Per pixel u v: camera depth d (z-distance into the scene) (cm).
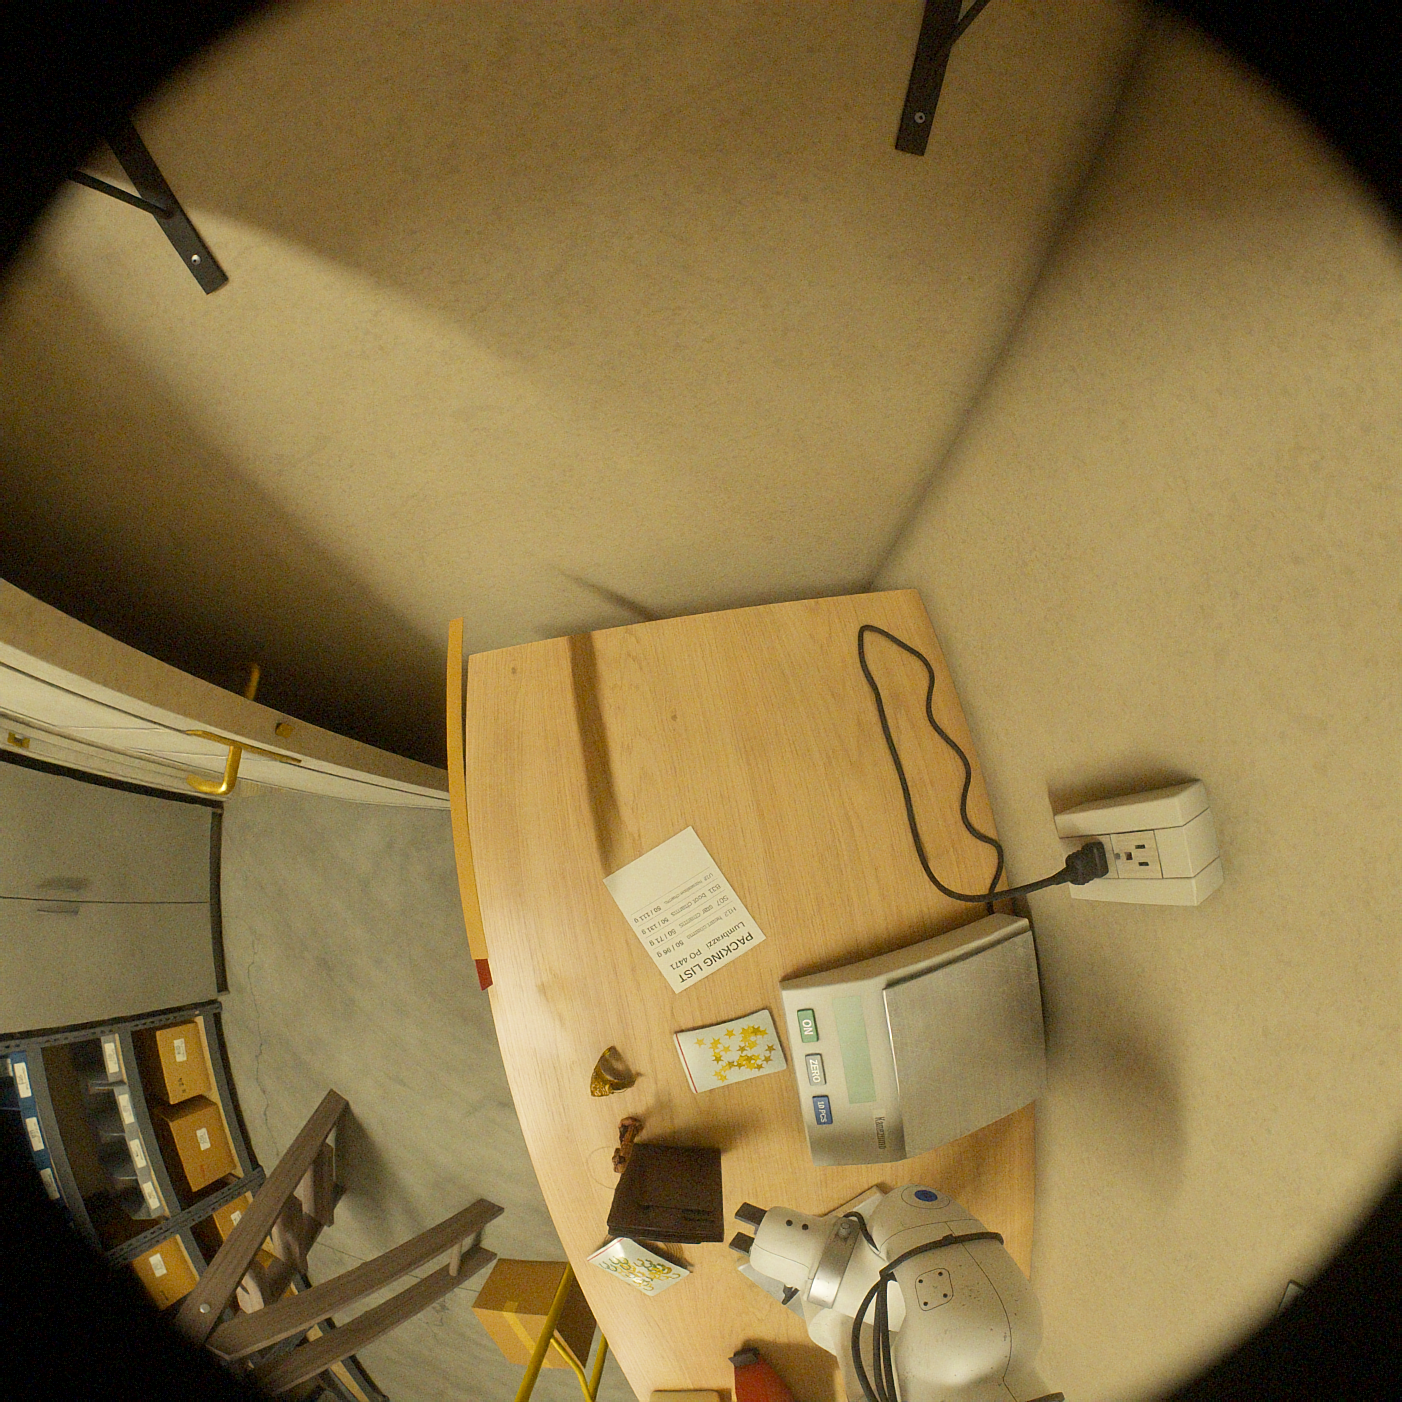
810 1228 17.0
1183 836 16.0
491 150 9.7
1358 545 5.9
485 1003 104.7
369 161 7.5
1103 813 22.8
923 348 26.3
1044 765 33.2
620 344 24.1
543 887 38.8
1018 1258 19.3
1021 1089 25.3
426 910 113.8
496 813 41.1
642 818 41.5
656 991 35.6
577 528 42.2
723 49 6.5
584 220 15.2
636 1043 33.6
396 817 123.9
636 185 13.7
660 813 41.7
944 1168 27.1
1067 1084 25.3
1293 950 8.9
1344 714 7.8
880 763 43.7
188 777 28.1
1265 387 7.9
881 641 48.7
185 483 18.2
